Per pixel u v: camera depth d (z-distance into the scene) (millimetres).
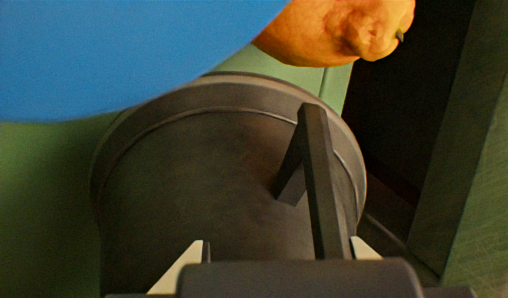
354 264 144
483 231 434
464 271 447
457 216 468
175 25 137
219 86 318
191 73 146
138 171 306
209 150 298
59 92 134
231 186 285
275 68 396
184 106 316
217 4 139
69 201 371
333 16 311
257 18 147
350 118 801
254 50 385
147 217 286
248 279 139
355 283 137
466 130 456
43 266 380
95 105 139
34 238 371
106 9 128
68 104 136
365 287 136
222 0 139
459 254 449
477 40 443
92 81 136
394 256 513
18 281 377
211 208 278
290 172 280
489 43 437
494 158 423
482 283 438
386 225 525
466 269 446
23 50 126
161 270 266
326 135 276
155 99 322
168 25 136
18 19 122
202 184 287
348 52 321
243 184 286
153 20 134
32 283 381
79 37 129
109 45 132
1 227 360
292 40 320
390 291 135
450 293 177
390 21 305
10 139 344
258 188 286
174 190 289
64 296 393
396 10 306
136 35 134
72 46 129
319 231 240
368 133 582
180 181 291
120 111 364
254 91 318
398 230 522
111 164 325
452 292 177
